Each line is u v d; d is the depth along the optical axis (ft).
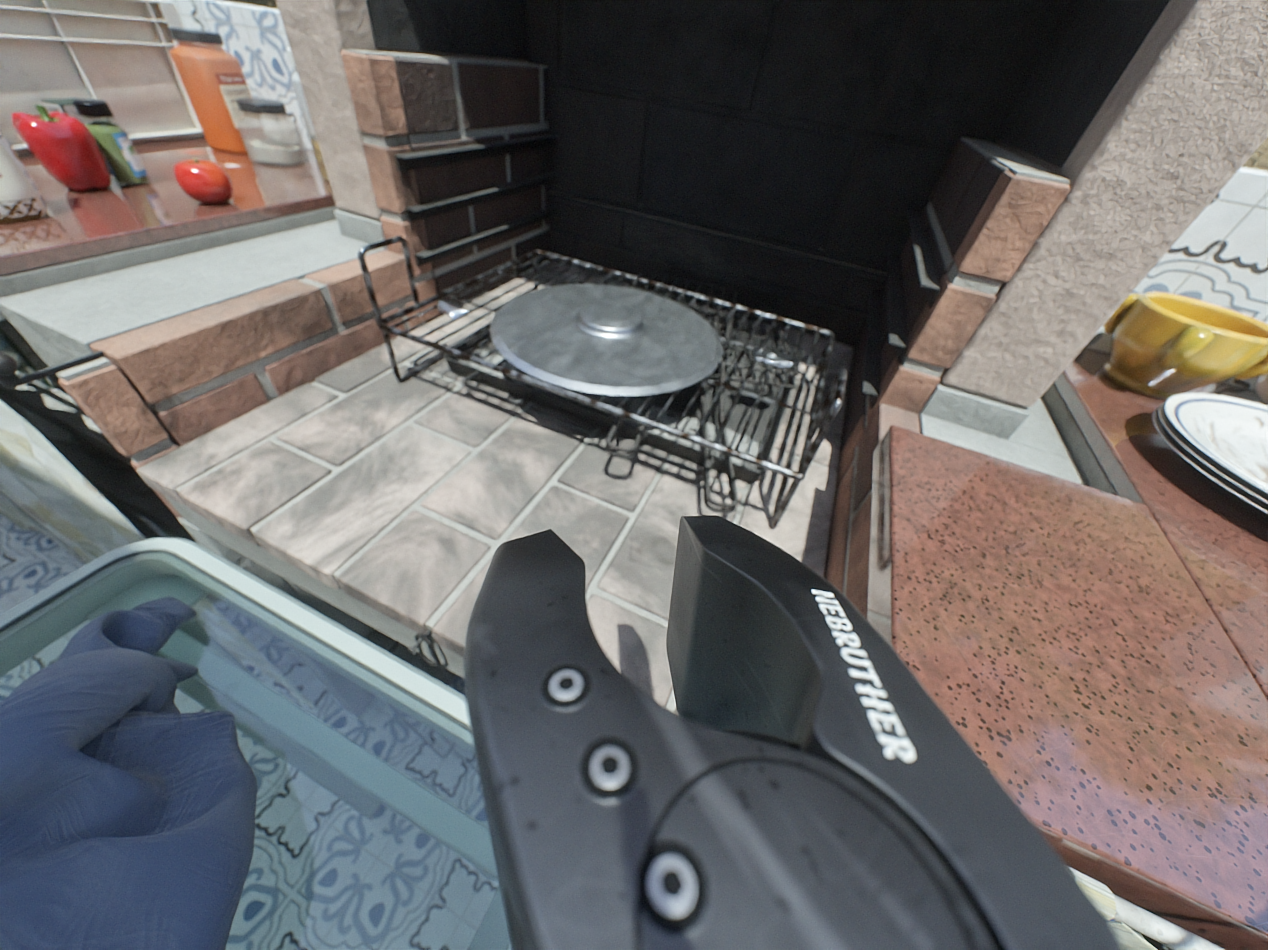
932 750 0.223
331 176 2.371
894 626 0.948
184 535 2.893
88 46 2.666
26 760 0.776
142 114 2.966
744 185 2.894
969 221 1.600
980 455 1.442
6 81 2.428
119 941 0.770
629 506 1.818
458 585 1.489
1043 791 0.747
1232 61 1.083
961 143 2.253
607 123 3.003
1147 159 1.225
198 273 2.028
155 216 2.120
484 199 2.811
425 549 1.565
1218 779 0.792
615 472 1.955
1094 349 2.219
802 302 3.166
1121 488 1.467
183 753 0.988
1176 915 0.706
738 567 0.356
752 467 2.014
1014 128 2.082
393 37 2.146
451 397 2.217
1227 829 0.736
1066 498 1.330
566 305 2.240
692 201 3.072
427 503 1.713
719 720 0.419
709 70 2.628
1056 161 1.501
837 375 1.545
